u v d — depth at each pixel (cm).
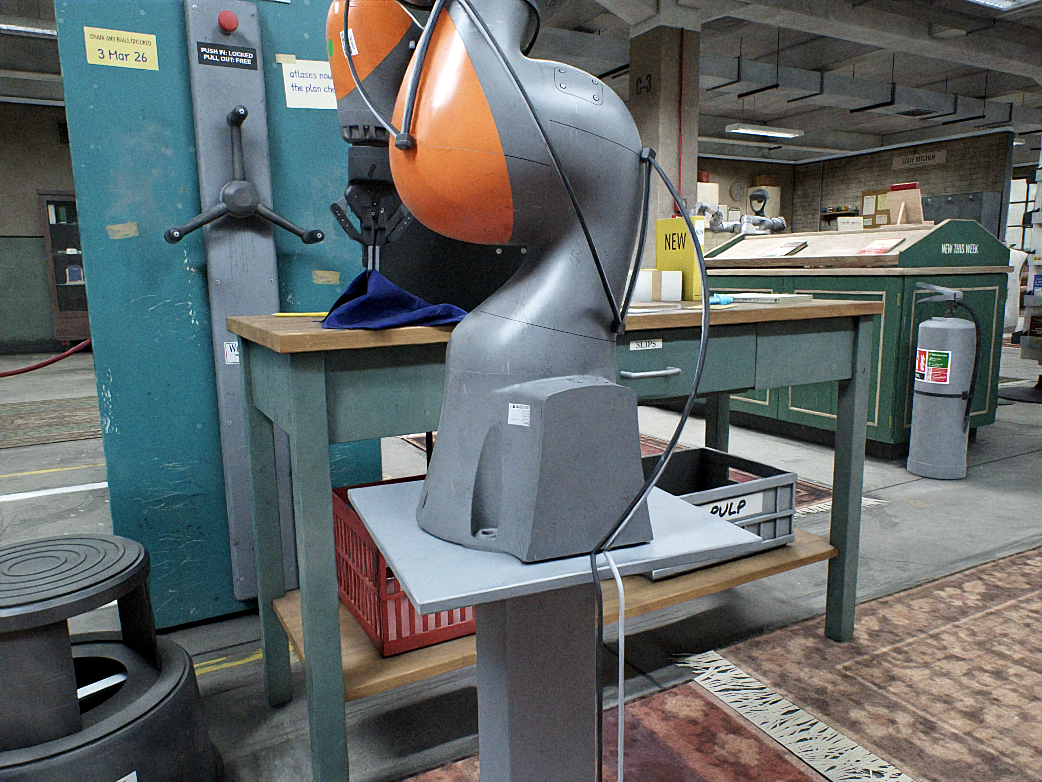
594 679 78.7
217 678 156.4
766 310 139.2
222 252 165.4
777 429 374.2
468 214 66.7
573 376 68.3
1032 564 207.9
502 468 68.0
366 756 130.5
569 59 680.7
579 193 66.7
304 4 170.6
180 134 161.9
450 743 133.8
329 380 102.8
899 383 309.4
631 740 133.2
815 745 131.1
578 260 68.5
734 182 1288.0
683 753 129.5
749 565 155.7
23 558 109.4
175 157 162.0
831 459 324.4
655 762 127.2
